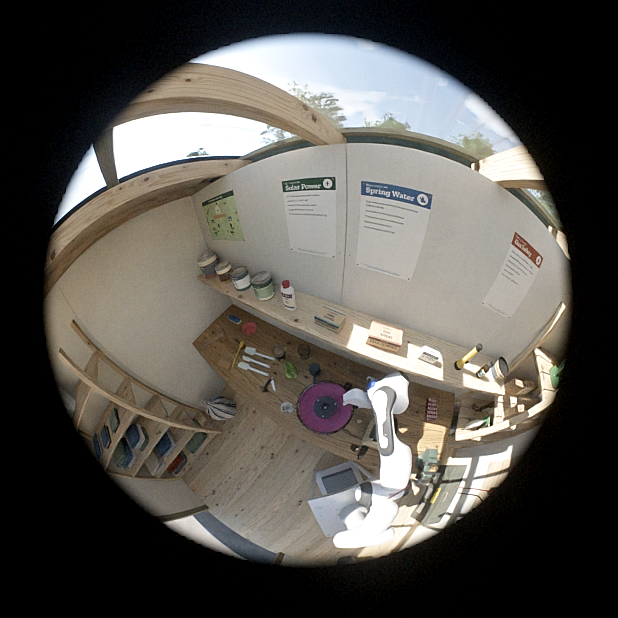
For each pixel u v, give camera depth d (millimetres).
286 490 686
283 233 603
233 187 547
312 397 719
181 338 1017
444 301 401
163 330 844
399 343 459
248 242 752
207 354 1047
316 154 326
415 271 414
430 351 410
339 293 660
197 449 835
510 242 131
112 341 406
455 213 232
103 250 274
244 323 1284
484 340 337
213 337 1177
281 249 668
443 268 347
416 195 274
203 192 656
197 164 368
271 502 538
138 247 527
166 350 881
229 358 1026
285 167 396
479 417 358
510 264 157
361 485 231
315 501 315
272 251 706
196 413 1193
